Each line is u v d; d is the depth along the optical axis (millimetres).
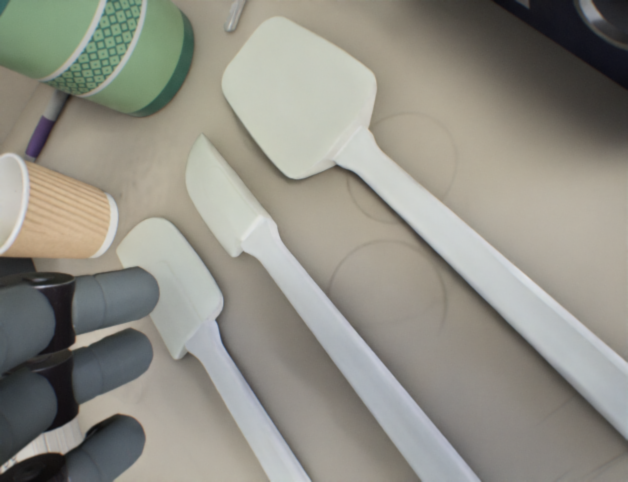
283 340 212
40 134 347
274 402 210
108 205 285
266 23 228
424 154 190
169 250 250
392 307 187
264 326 219
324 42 204
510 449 157
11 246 239
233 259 235
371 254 196
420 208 178
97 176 311
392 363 184
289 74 218
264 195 231
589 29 143
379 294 191
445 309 176
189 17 285
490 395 163
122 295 98
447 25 193
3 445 77
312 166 197
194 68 275
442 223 173
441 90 190
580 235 156
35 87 396
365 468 183
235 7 259
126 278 101
